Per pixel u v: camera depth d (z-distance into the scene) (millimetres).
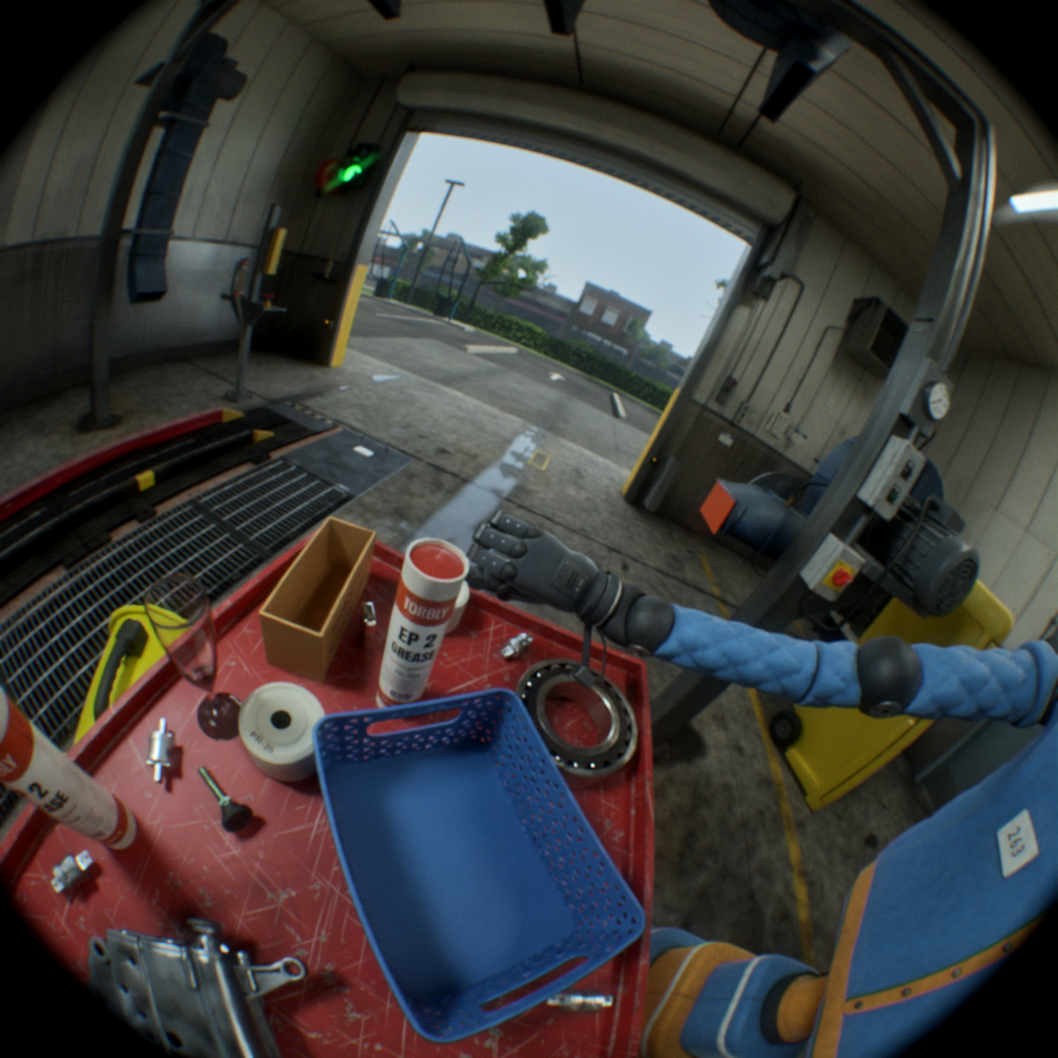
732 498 1063
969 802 140
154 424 1564
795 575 895
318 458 2089
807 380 2885
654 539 3136
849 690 274
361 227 2882
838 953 115
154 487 1204
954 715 193
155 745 189
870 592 725
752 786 1236
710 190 2230
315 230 3013
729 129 1719
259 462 1771
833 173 1484
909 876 135
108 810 100
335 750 279
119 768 156
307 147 2242
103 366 1148
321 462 2067
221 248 2200
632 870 300
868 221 1708
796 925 623
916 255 1577
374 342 5687
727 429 3274
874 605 2775
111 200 613
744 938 605
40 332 822
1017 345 1156
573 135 2208
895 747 912
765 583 1017
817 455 3157
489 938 200
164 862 122
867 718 1114
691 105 1635
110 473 1083
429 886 230
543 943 206
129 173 594
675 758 1284
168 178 805
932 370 545
